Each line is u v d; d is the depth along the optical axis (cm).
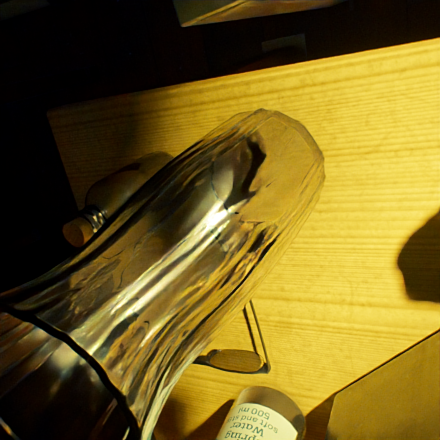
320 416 36.4
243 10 31.8
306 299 32.1
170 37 87.8
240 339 36.6
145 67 92.9
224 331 36.9
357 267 29.3
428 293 28.0
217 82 28.2
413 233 26.8
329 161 27.1
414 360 28.1
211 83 28.4
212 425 42.9
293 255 31.0
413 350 29.2
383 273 28.7
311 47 77.5
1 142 121.1
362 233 28.2
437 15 68.0
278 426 33.7
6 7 96.9
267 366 33.4
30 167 120.4
